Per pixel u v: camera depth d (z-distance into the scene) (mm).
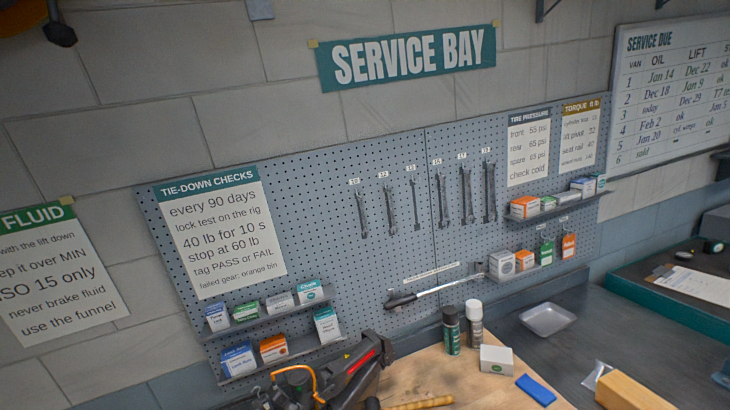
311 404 809
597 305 1325
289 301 912
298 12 786
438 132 985
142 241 822
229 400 1052
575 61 1110
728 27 1294
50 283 778
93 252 789
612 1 1087
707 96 1380
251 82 797
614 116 1229
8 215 712
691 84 1322
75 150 720
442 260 1145
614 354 1085
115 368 896
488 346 1138
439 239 1112
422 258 1112
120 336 875
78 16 656
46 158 708
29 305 777
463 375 1106
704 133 1451
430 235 1094
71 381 867
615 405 882
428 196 1043
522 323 1287
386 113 938
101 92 705
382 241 1036
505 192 1148
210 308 856
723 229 1579
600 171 1282
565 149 1182
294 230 924
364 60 868
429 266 1133
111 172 756
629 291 1359
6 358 798
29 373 826
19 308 772
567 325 1229
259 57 787
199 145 800
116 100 718
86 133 718
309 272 981
